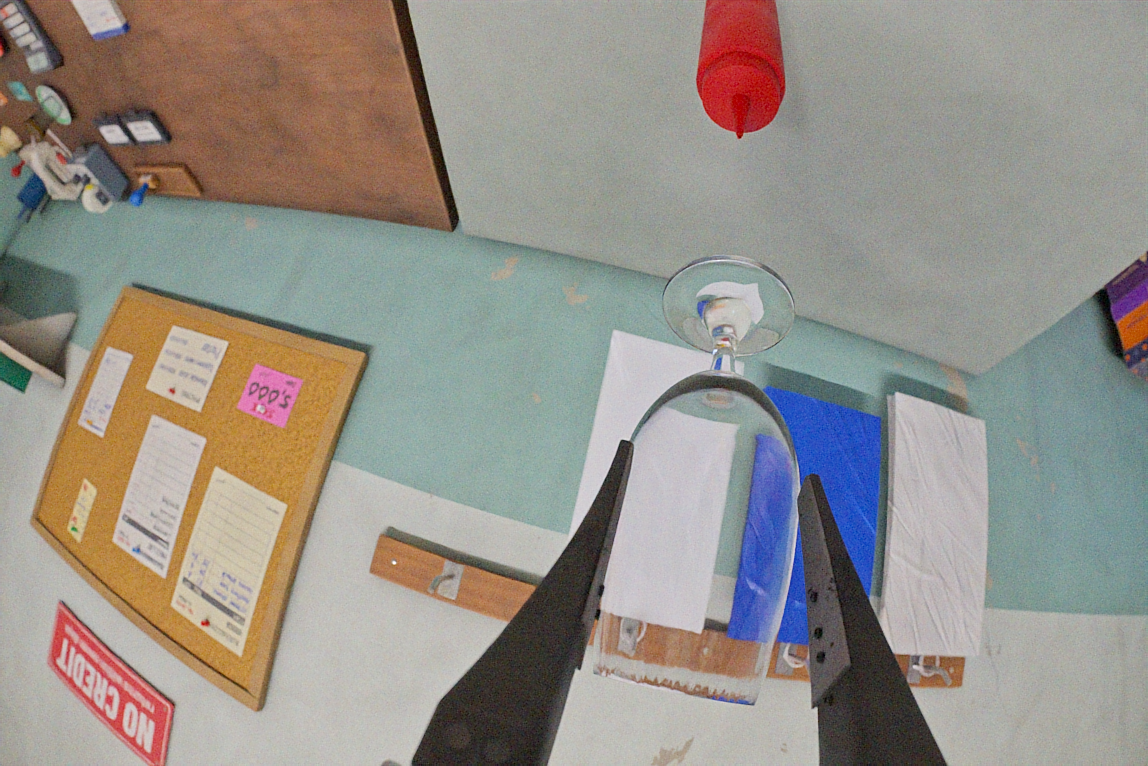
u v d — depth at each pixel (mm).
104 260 727
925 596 481
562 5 361
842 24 301
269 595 504
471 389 630
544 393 630
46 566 486
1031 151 307
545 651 79
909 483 534
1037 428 620
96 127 562
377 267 702
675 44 372
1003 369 662
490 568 547
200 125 570
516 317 671
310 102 515
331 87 489
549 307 678
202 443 572
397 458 594
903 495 529
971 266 467
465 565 533
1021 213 370
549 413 620
